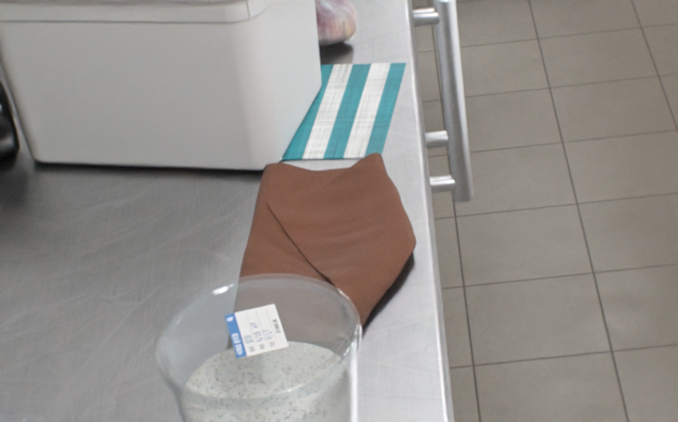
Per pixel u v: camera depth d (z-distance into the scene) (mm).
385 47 1453
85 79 1286
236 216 1252
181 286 1183
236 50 1236
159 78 1268
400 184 1263
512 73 3197
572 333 2504
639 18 3326
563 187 2842
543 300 2581
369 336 1109
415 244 1175
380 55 1441
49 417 1076
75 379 1107
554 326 2523
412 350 1091
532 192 2840
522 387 2412
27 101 1312
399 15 1501
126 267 1212
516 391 2406
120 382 1099
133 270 1208
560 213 2777
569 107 3065
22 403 1092
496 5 3446
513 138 2996
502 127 3032
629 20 3323
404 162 1289
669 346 2451
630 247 2672
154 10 1232
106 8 1242
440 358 1081
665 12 3334
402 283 1155
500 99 3119
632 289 2578
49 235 1260
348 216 1222
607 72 3158
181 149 1302
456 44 1750
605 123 3002
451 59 1756
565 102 3082
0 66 1510
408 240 1175
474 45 3311
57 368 1119
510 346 2495
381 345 1100
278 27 1269
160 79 1268
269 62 1256
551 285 2611
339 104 1375
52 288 1200
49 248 1245
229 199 1273
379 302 1140
